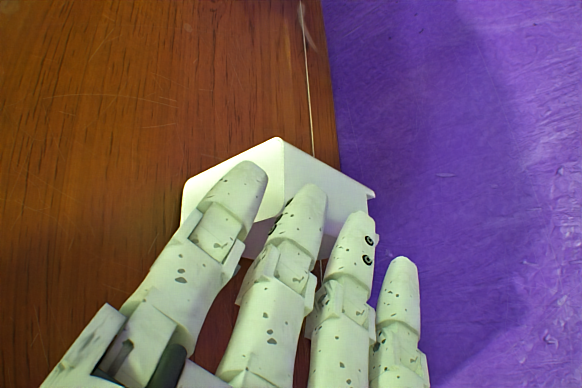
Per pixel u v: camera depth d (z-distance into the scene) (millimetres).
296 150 144
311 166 149
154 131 174
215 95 211
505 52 245
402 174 283
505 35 246
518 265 215
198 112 198
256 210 98
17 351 106
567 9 214
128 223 153
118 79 164
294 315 80
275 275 90
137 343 51
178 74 193
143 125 170
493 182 237
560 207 204
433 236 257
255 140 227
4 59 122
